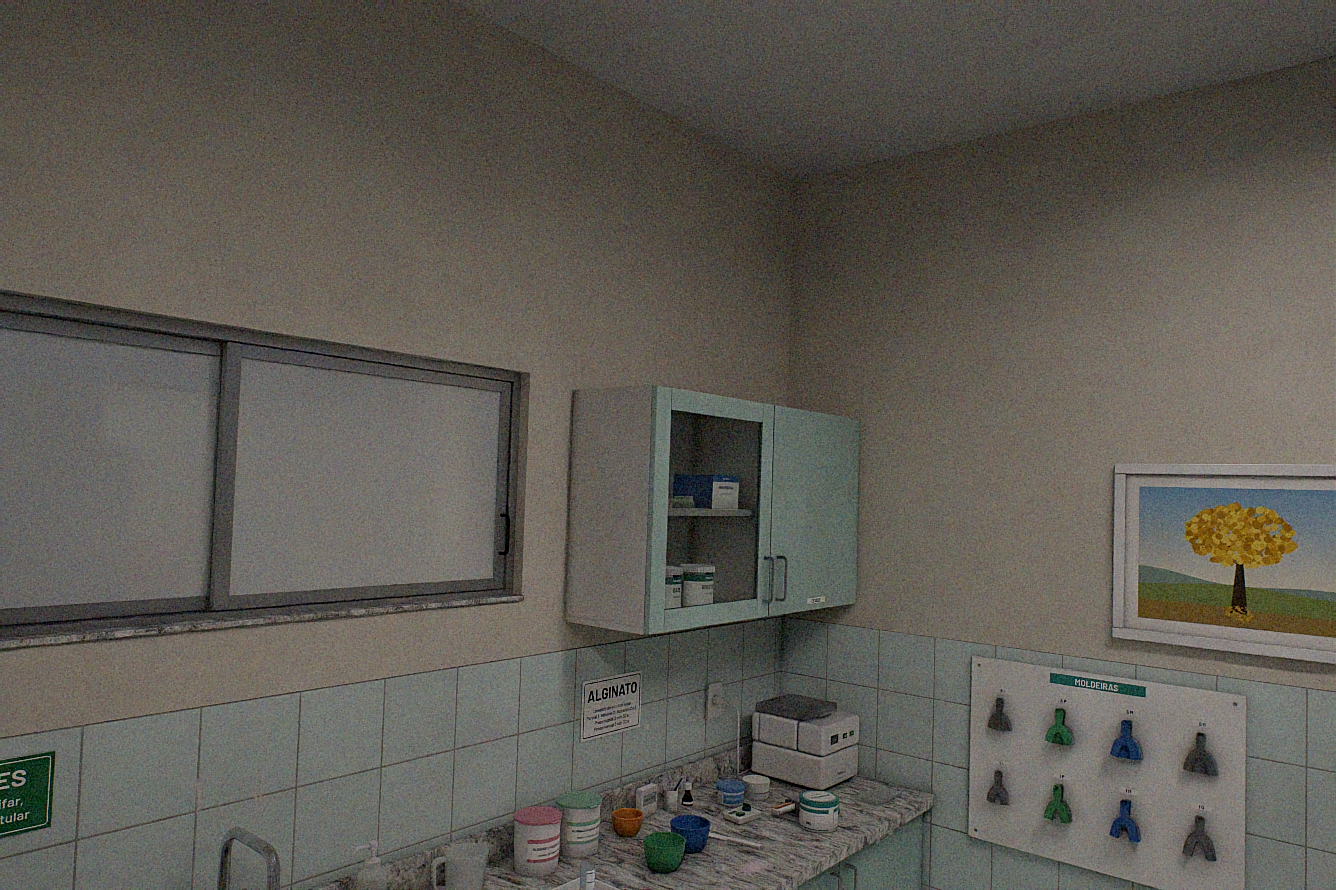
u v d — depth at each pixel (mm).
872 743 3058
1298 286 2356
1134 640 2564
